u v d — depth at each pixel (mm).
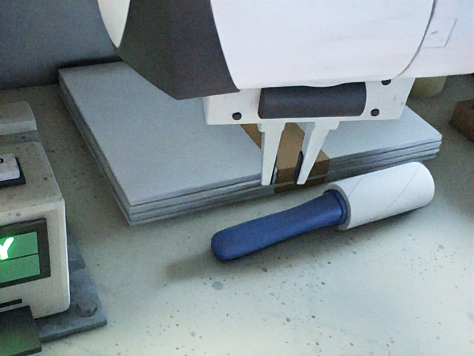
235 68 234
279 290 546
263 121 434
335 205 592
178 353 484
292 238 600
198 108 709
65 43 759
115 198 617
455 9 229
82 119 684
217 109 421
